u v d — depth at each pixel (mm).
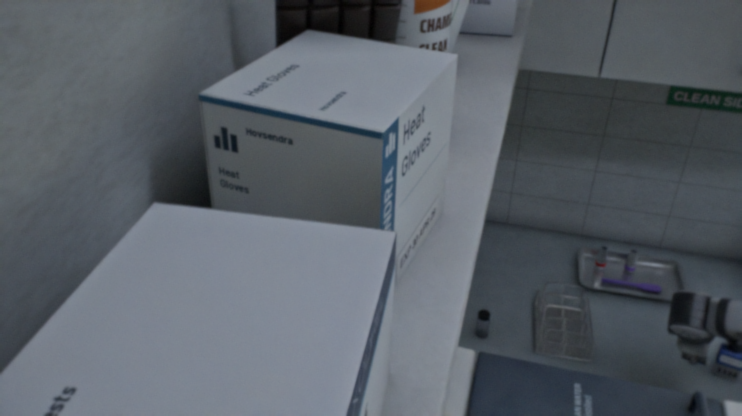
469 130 617
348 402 224
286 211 382
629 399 783
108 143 355
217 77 464
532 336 1494
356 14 465
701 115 1604
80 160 335
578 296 1506
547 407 769
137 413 218
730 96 1564
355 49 436
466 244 461
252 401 223
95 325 252
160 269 282
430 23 528
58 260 331
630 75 1287
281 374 234
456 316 397
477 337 1485
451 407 764
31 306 317
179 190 436
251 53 513
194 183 455
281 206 381
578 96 1652
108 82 348
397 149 359
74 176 333
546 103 1680
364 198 356
